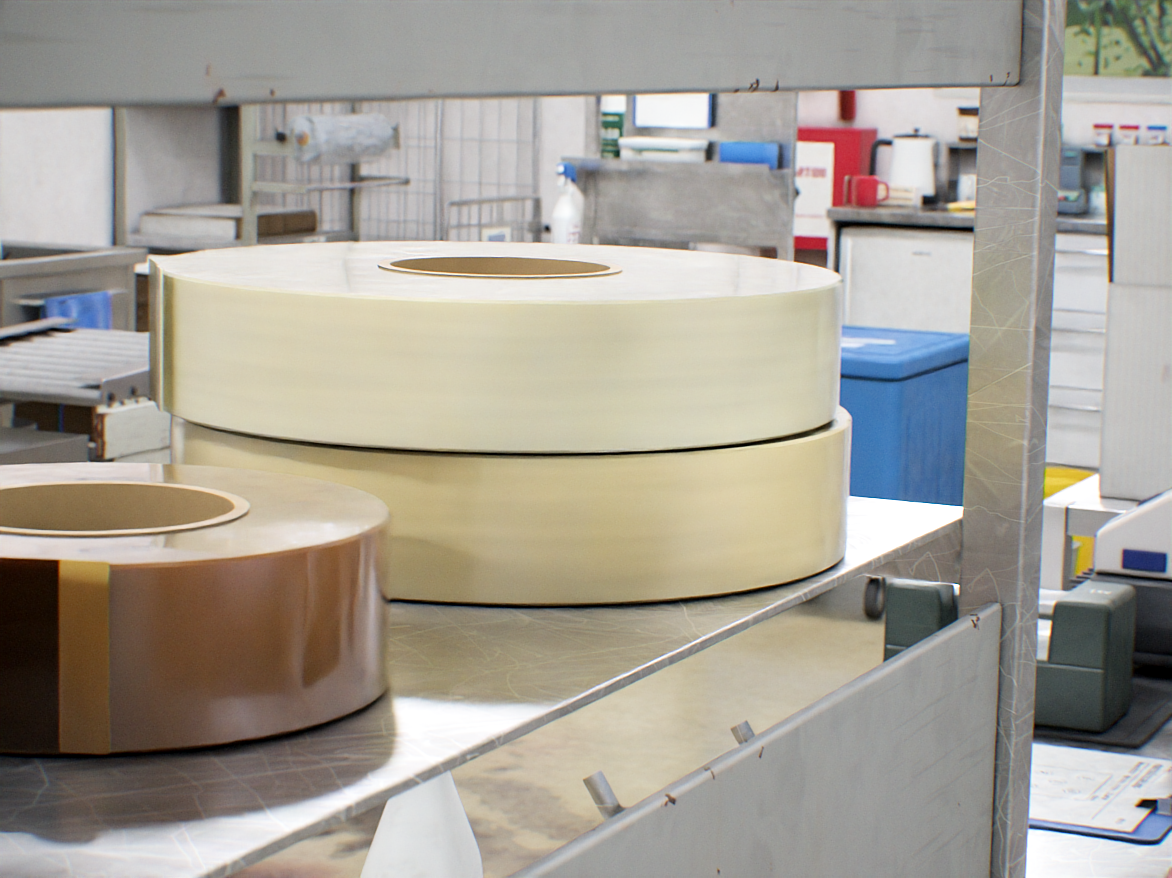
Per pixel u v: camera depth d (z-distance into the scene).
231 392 0.876
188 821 0.618
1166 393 2.789
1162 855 1.929
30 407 8.207
